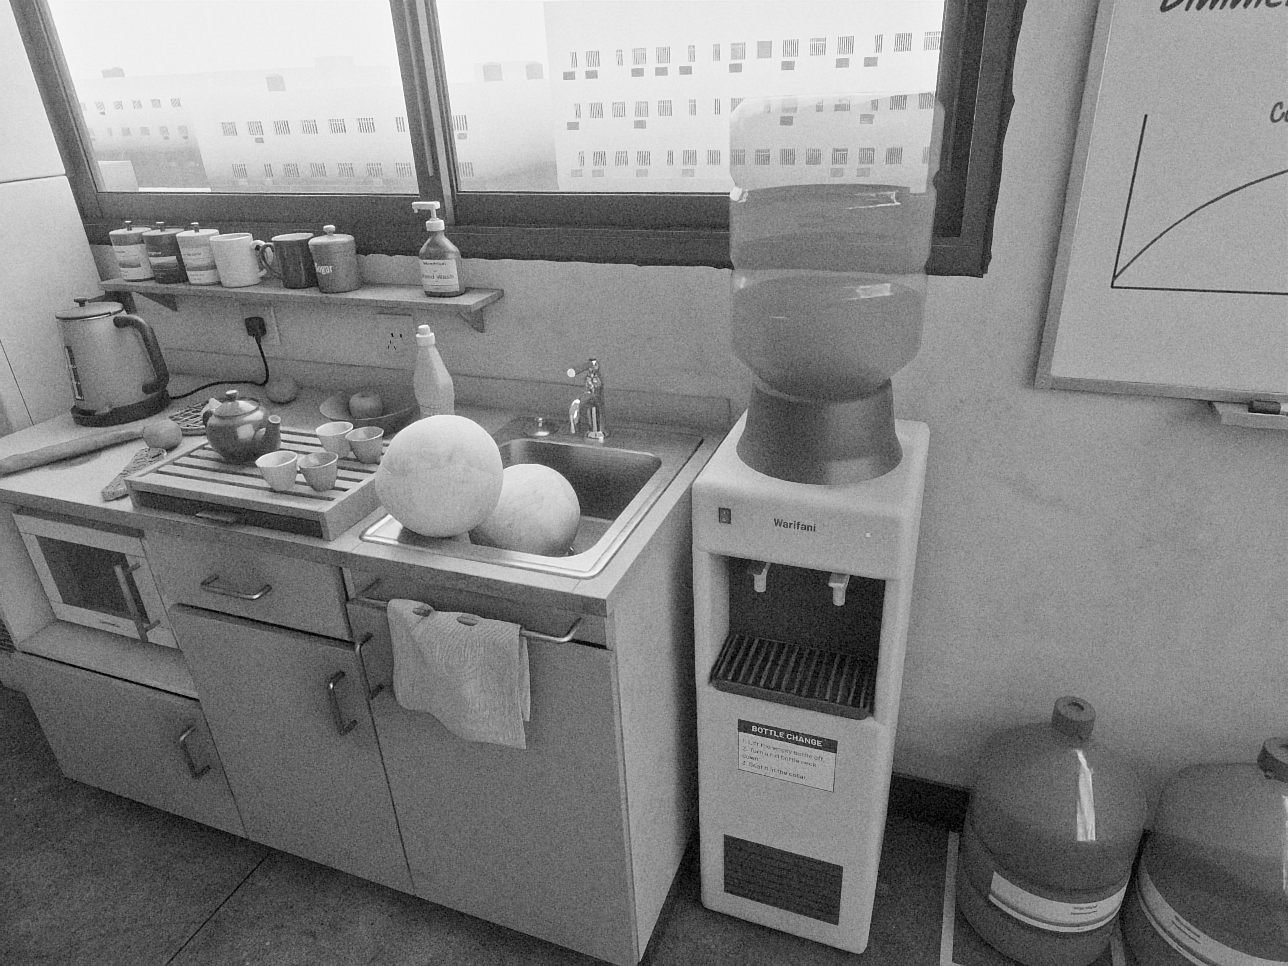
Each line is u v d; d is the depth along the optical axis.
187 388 1.879
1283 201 1.094
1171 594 1.380
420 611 1.156
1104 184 1.157
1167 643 1.417
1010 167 1.201
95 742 1.731
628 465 1.473
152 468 1.362
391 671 1.287
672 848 1.524
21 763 2.027
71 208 1.825
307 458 1.276
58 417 1.743
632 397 1.569
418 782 1.386
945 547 1.486
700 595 1.270
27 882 1.717
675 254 1.435
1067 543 1.405
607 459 1.484
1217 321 1.178
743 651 1.373
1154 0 1.054
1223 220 1.126
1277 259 1.123
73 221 1.832
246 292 1.652
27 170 1.732
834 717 1.276
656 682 1.312
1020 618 1.493
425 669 1.181
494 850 1.392
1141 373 1.241
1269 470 1.249
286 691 1.409
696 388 1.527
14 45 1.681
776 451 1.186
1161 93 1.091
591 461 1.498
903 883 1.631
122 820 1.854
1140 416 1.280
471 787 1.340
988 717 1.605
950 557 1.491
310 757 1.469
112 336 1.656
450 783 1.356
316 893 1.666
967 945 1.512
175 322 1.926
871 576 1.150
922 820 1.755
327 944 1.565
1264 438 1.233
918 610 1.560
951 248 1.276
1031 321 1.278
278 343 1.829
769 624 1.387
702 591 1.266
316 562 1.243
